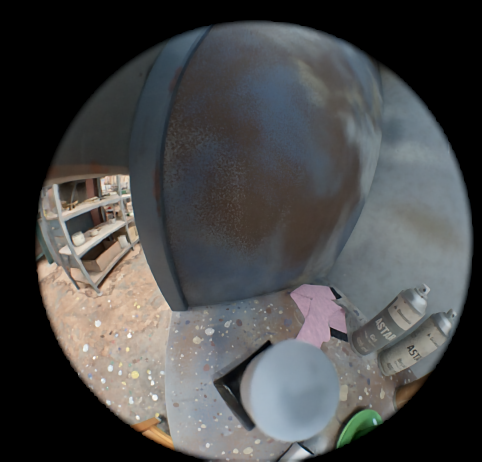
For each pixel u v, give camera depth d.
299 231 0.187
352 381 0.074
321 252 0.261
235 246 0.153
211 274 0.163
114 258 0.772
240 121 0.077
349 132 0.113
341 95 0.069
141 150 0.051
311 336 0.167
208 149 0.083
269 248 0.180
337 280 0.330
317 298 0.264
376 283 0.206
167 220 0.101
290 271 0.246
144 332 0.483
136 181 0.062
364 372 0.081
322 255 0.273
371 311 0.201
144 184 0.067
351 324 0.193
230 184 0.109
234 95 0.059
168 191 0.088
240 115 0.073
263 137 0.093
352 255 0.287
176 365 0.087
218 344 0.136
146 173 0.063
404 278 0.134
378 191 0.198
